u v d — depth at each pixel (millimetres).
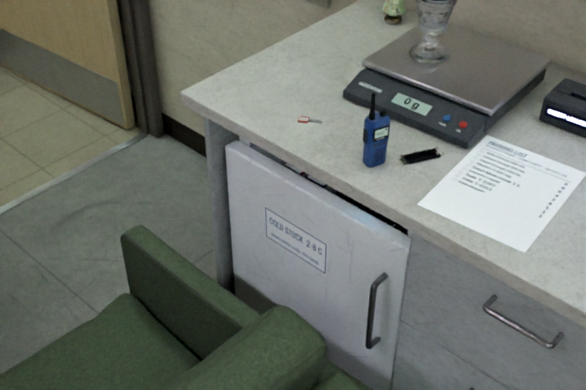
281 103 1669
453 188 1436
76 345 1770
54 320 2411
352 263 1692
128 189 2921
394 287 1628
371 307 1641
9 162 3055
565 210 1389
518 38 1846
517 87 1600
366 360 1835
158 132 3172
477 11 1890
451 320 1469
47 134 3206
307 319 1934
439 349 1536
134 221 2777
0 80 3547
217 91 1707
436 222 1364
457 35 1779
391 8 1926
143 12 2839
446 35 1779
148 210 2825
